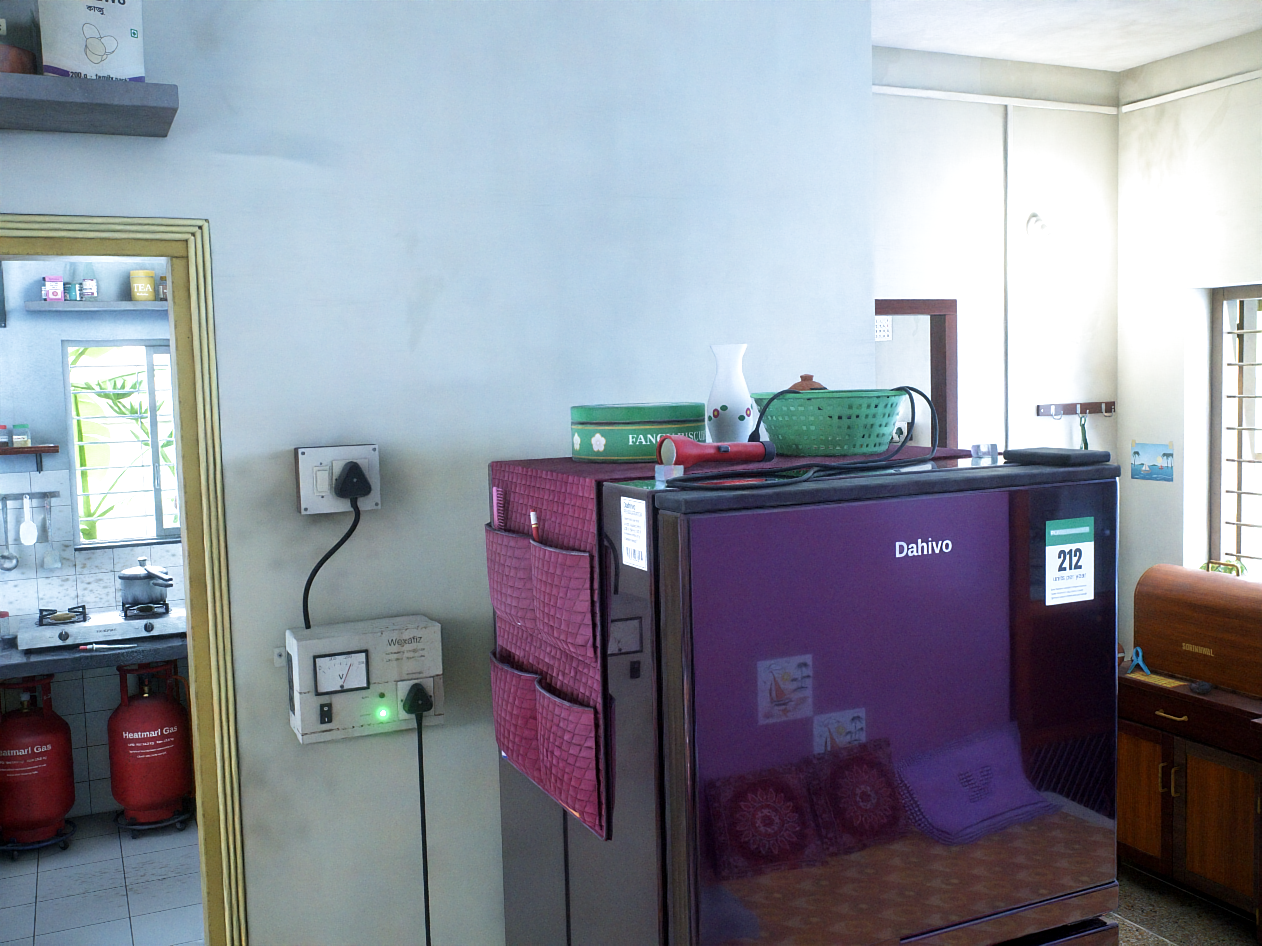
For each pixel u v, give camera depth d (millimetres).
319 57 1789
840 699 1322
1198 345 4525
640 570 1325
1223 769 3929
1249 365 4441
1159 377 4611
